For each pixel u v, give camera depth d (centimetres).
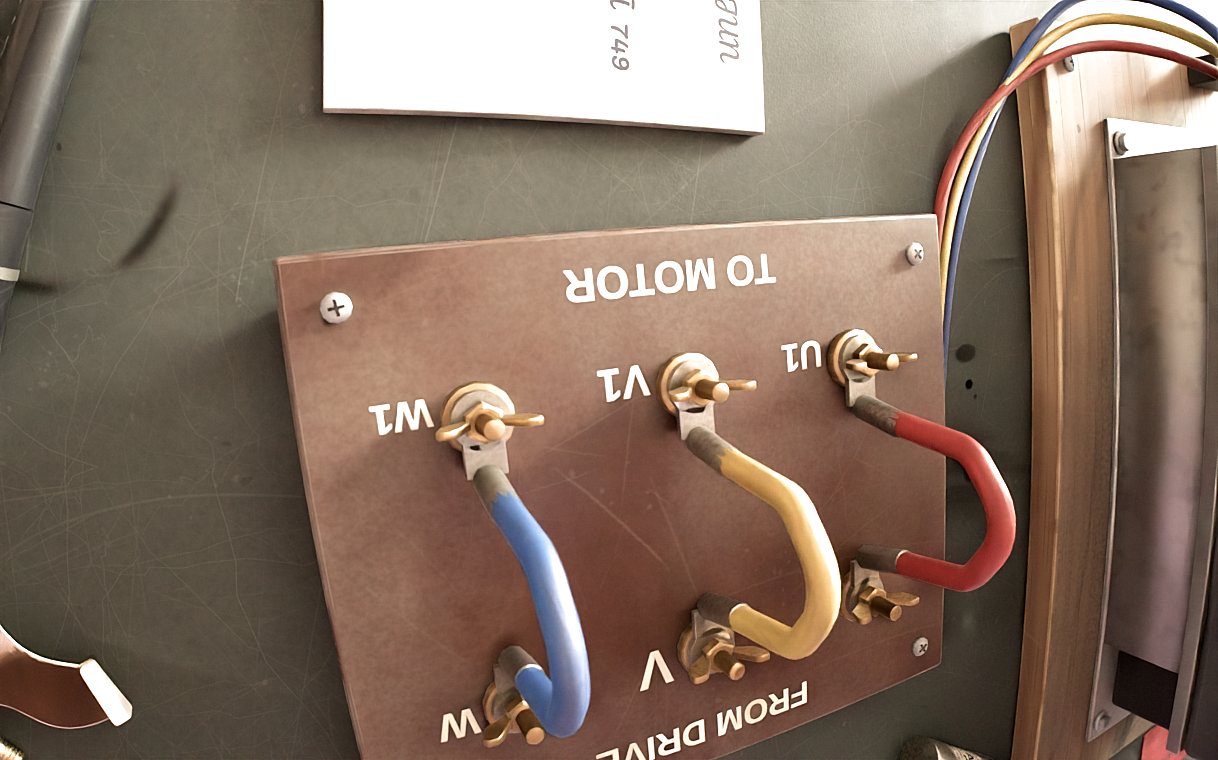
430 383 19.6
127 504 18.9
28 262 17.4
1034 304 31.6
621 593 22.4
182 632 19.7
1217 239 26.6
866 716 30.4
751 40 24.5
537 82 21.8
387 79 20.1
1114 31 33.7
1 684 17.0
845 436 25.2
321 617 21.3
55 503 18.1
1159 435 30.5
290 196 20.0
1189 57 27.7
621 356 21.7
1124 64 31.4
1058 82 29.3
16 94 15.3
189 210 19.0
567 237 20.8
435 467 19.9
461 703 20.7
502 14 21.2
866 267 24.9
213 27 18.7
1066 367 30.8
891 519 26.5
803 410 24.4
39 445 17.9
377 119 20.7
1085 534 32.7
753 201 25.7
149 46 18.0
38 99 15.7
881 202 28.0
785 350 23.9
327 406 18.6
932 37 28.5
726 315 22.9
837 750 29.9
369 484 19.2
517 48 21.5
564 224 23.2
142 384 18.9
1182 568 29.7
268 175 19.7
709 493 23.3
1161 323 29.8
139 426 18.9
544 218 22.9
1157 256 29.5
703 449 21.1
